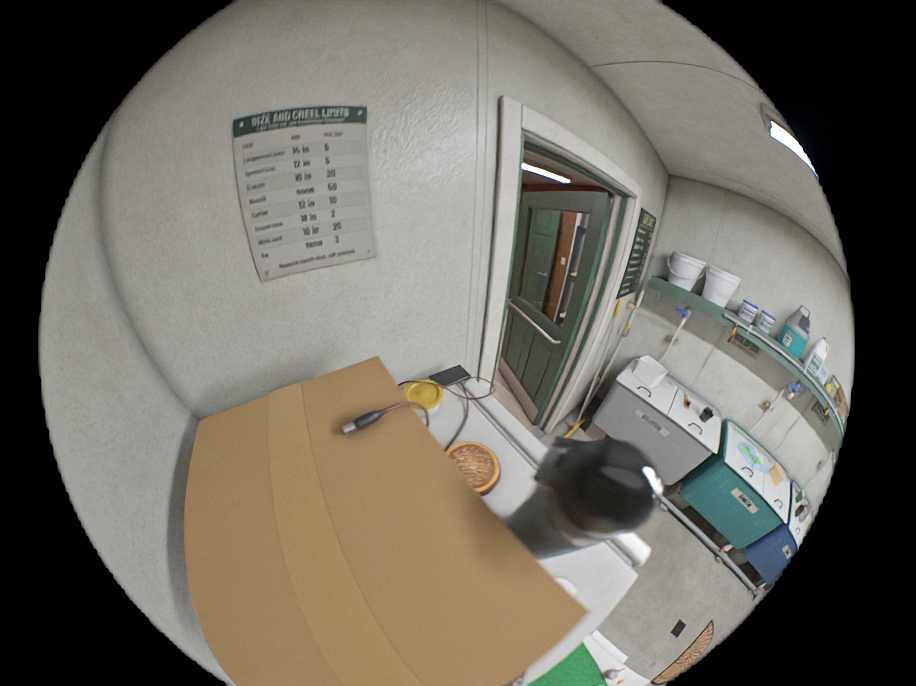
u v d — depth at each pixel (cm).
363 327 45.0
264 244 26.9
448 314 55.5
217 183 18.1
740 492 53.3
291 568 9.2
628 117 48.5
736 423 87.9
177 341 23.8
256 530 10.8
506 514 28.8
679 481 115.2
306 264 32.4
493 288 57.2
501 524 13.4
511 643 6.0
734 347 88.7
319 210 29.1
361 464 17.5
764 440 60.7
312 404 23.0
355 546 11.6
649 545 91.4
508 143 36.9
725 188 60.6
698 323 113.5
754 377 74.1
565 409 186.8
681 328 127.5
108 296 10.3
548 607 7.8
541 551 15.1
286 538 11.0
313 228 30.1
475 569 10.7
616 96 40.0
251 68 9.6
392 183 33.0
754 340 62.4
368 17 11.1
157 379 21.6
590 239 108.9
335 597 8.2
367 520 13.4
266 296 31.3
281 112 17.3
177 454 21.2
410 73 21.9
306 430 19.9
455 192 39.6
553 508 12.6
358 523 13.1
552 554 14.4
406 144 30.0
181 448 22.8
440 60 21.7
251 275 28.2
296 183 24.9
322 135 22.7
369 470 17.1
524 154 152.0
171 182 12.9
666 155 68.9
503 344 253.4
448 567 10.9
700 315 110.7
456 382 54.2
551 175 191.5
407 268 43.5
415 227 39.7
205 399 31.0
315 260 33.0
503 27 18.4
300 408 22.2
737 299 80.6
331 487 15.3
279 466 16.0
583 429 195.7
